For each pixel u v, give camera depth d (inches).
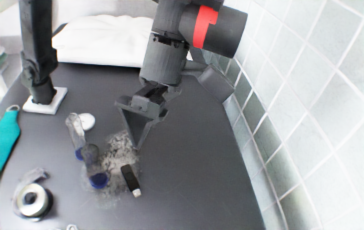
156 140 17.82
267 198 22.38
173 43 9.41
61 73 22.20
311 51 16.40
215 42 8.98
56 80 21.17
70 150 15.46
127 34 24.42
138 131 10.63
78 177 14.00
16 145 14.52
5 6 29.93
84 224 11.75
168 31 9.16
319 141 15.51
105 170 14.90
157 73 9.97
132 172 14.73
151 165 16.00
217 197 14.78
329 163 14.20
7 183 12.11
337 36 13.31
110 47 22.54
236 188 15.57
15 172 12.91
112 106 19.83
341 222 12.03
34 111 17.22
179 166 16.32
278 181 20.72
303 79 17.63
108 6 41.92
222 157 17.57
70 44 21.88
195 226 13.01
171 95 13.31
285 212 18.90
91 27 24.24
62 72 22.37
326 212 13.72
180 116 20.35
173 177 15.55
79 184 13.64
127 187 14.30
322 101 15.32
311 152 16.36
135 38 24.14
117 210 12.94
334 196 13.22
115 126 18.12
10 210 10.84
